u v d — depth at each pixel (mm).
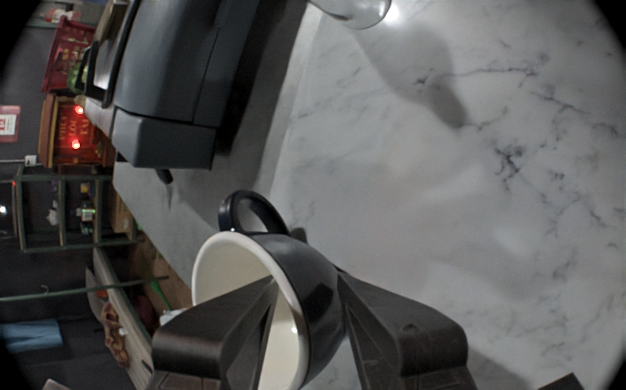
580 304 96
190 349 64
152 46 170
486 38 120
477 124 129
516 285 119
